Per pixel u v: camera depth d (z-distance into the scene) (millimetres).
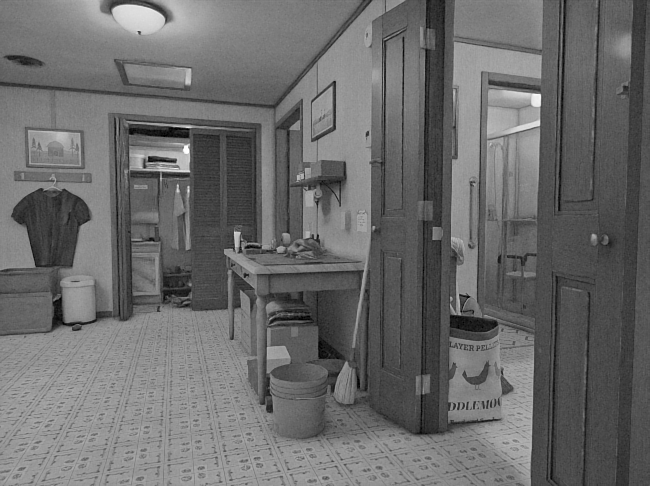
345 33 2991
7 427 2167
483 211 3311
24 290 4012
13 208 4316
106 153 4554
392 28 2145
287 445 1998
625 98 1010
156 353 3369
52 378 2835
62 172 4435
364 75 2706
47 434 2097
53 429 2147
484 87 3260
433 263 2077
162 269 5621
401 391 2158
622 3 1018
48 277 4067
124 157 4485
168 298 5456
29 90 4311
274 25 2980
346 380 2411
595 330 1110
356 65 2821
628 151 1006
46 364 3109
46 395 2561
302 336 2954
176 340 3733
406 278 2106
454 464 1845
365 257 2733
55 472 1782
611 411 1057
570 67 1209
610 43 1056
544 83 1321
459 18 2872
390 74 2173
